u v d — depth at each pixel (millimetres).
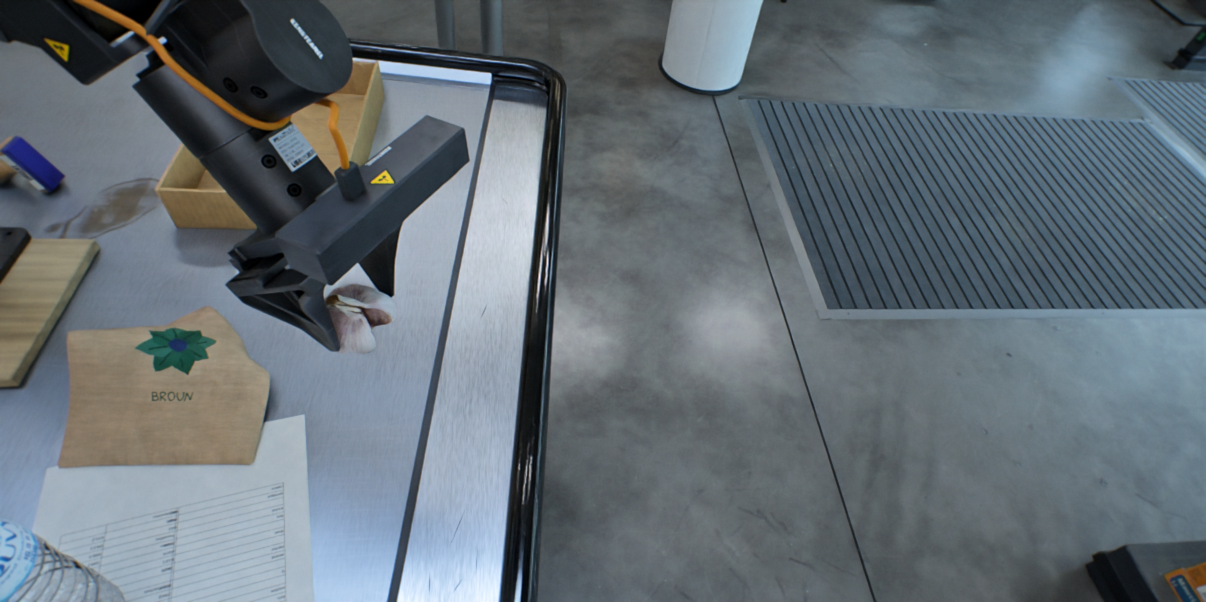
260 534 573
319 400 665
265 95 341
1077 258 2324
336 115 330
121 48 334
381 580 562
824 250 2176
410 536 602
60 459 587
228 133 373
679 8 2531
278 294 437
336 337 469
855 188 2425
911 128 2744
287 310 441
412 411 670
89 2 303
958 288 2141
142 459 595
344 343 488
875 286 2101
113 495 579
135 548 553
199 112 364
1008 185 2566
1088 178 2674
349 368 693
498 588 583
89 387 599
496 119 1030
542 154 926
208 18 326
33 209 777
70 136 864
